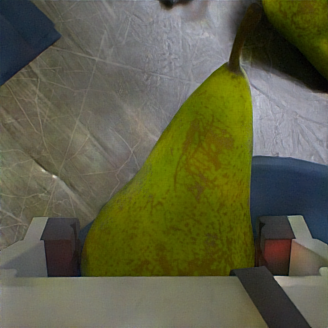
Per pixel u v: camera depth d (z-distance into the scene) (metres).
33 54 0.340
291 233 0.177
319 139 0.382
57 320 0.127
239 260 0.177
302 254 0.171
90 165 0.336
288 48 0.391
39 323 0.126
